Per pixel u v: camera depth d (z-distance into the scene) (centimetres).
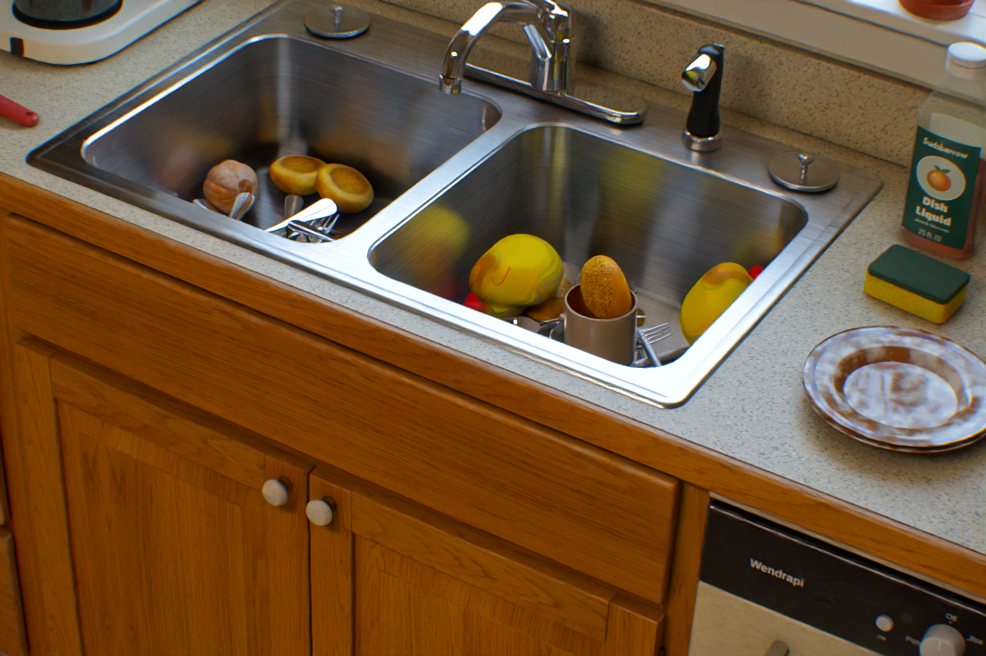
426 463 216.5
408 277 227.9
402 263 225.9
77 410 245.5
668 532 203.0
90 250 230.0
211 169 255.4
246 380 225.5
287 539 234.4
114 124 239.2
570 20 241.8
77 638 268.0
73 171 229.5
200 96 251.9
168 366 231.5
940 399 198.9
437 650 229.8
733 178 234.1
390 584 228.7
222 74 254.5
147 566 251.8
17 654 278.3
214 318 223.5
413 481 218.8
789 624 200.0
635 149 239.1
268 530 235.5
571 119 243.6
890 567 190.3
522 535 213.9
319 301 210.7
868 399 198.4
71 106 242.5
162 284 225.6
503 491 212.3
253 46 258.2
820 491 188.7
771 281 216.7
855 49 235.2
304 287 212.8
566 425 200.1
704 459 192.8
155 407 235.9
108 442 244.3
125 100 243.4
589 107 243.3
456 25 263.3
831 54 239.0
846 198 231.4
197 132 253.4
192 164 254.3
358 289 212.4
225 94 256.2
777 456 192.6
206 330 225.1
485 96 247.5
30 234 233.8
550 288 235.3
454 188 231.3
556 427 200.9
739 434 195.2
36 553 267.5
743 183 233.5
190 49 255.4
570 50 243.5
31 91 245.3
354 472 223.1
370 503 223.9
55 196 225.6
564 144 243.9
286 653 244.8
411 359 207.1
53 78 248.2
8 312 246.1
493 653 225.0
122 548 252.8
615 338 227.6
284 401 223.8
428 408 212.4
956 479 190.6
